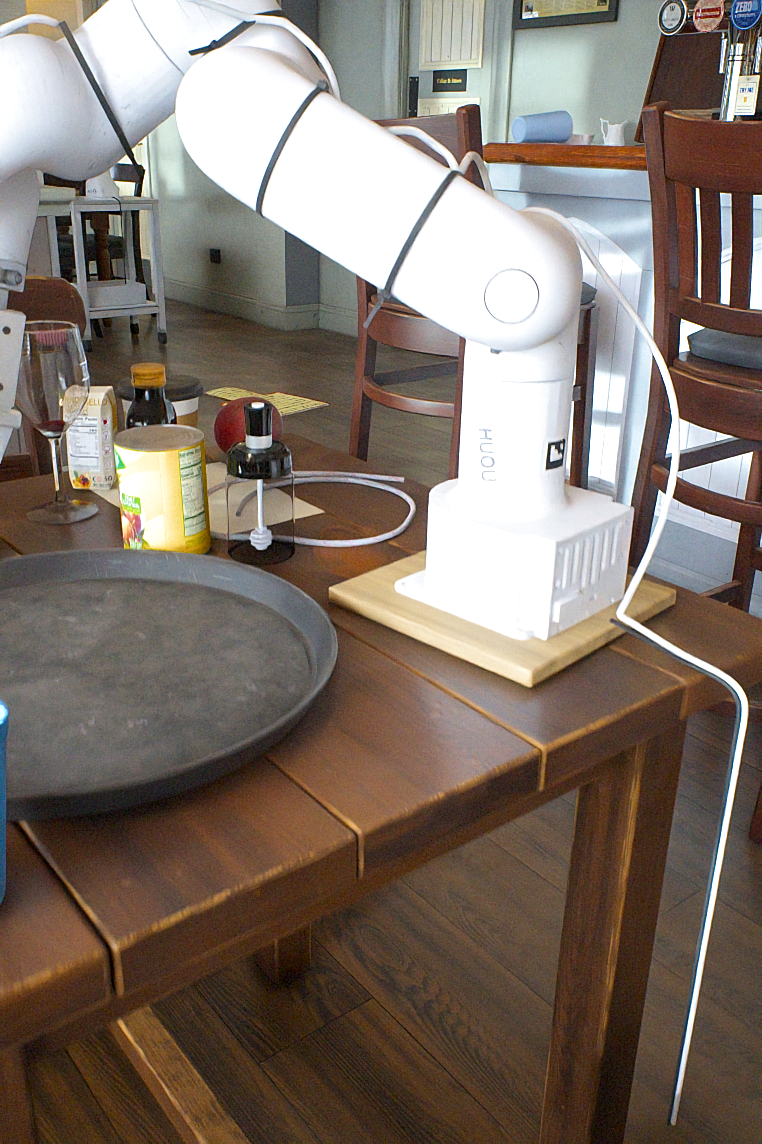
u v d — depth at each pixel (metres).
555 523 0.748
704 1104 1.283
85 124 0.708
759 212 2.155
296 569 0.888
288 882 0.531
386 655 0.747
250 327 6.327
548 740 0.644
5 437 0.831
